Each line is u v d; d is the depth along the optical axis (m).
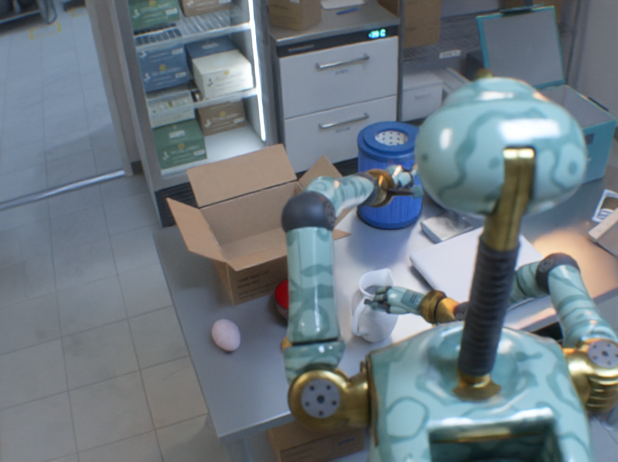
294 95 2.919
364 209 1.701
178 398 2.356
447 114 0.570
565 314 0.881
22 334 2.631
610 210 1.690
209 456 2.158
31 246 3.092
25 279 2.904
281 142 3.119
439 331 0.784
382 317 1.335
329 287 0.814
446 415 0.678
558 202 0.578
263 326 1.457
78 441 2.212
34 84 4.601
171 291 1.558
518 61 1.819
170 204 1.499
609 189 1.795
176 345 2.560
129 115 3.314
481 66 3.598
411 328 1.430
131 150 3.441
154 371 2.460
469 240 1.595
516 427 0.675
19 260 3.013
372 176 1.035
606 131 1.721
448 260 1.542
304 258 0.815
